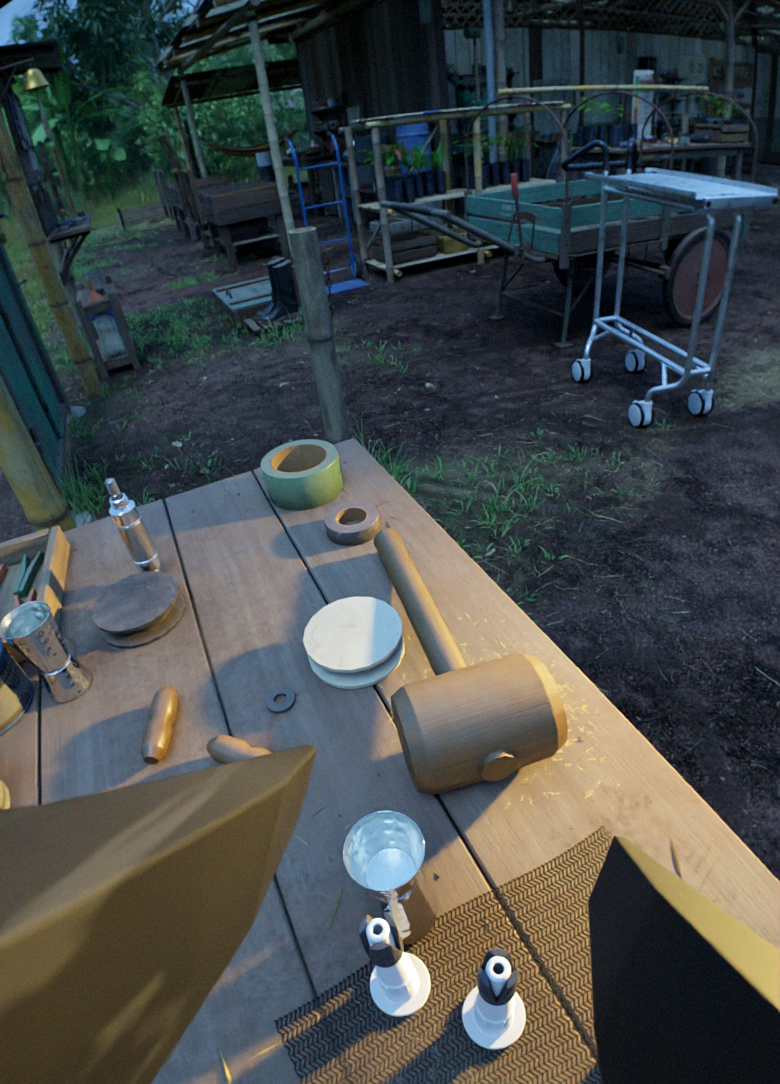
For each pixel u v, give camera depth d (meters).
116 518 0.581
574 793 0.406
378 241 4.731
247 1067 0.292
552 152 8.156
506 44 7.025
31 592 0.625
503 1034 0.293
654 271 3.028
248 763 0.060
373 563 0.630
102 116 15.713
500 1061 0.286
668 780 0.404
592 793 0.404
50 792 0.446
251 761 0.061
